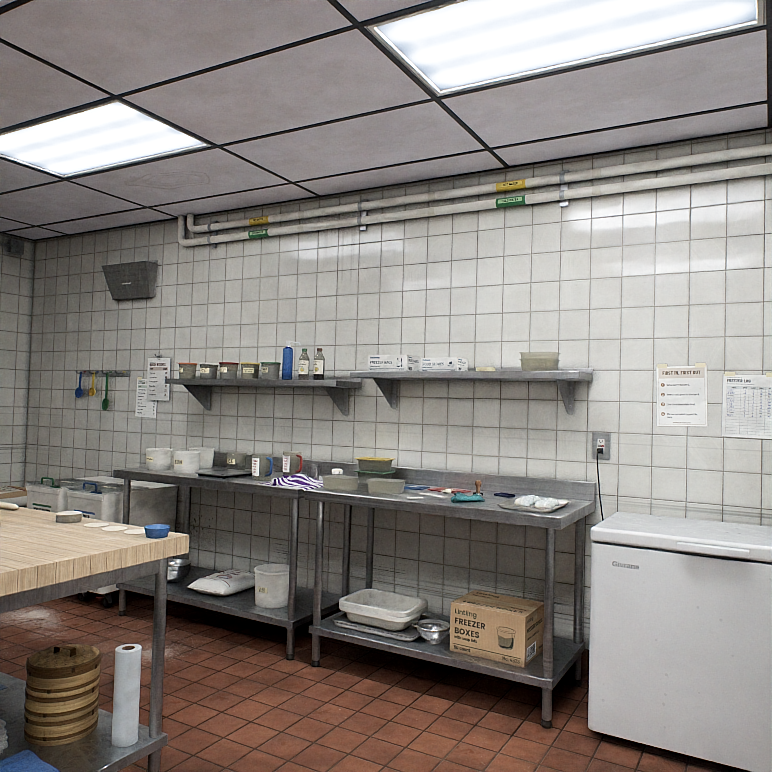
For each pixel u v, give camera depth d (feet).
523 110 9.550
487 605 10.097
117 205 14.869
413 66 8.406
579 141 10.581
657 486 10.426
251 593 12.907
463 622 10.094
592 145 10.729
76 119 10.381
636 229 10.737
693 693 8.292
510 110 9.562
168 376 15.651
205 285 15.275
